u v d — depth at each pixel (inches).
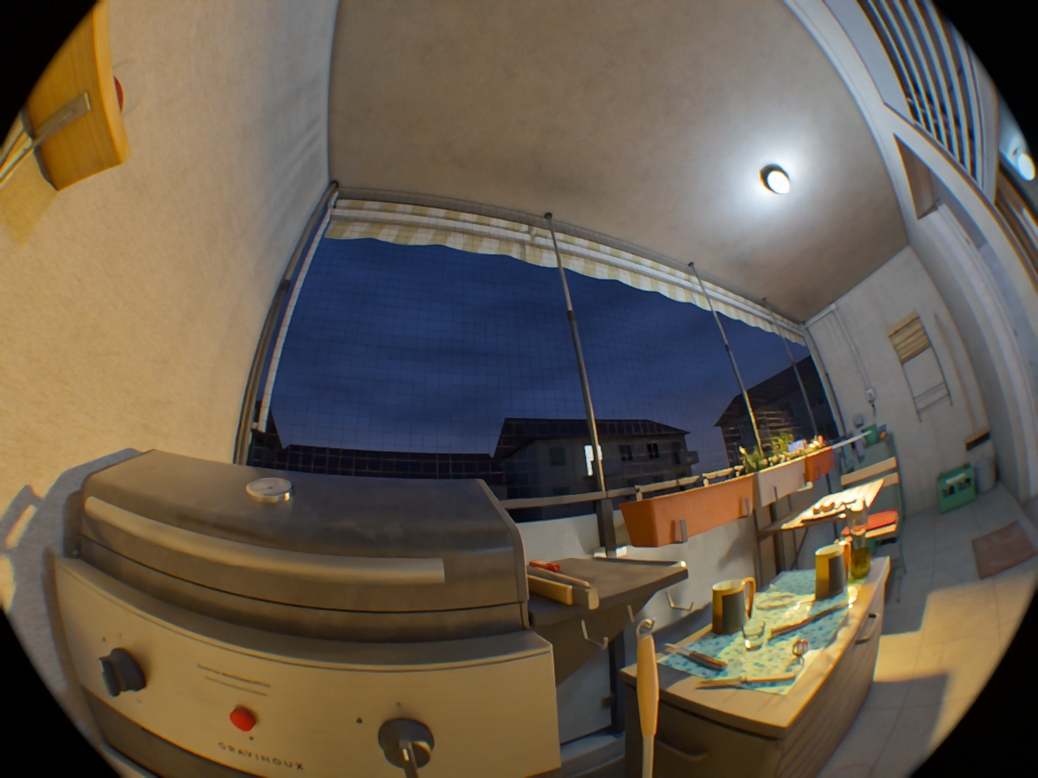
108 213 5.82
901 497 49.44
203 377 20.25
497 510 14.26
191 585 6.31
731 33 21.78
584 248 66.16
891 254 57.97
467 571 10.72
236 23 6.92
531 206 59.34
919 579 18.75
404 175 49.32
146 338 12.02
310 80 24.05
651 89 35.23
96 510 3.90
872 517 35.66
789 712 6.62
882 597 13.94
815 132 33.19
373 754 4.70
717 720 9.89
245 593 7.23
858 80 14.89
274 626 7.23
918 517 40.86
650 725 7.77
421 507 13.63
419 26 24.82
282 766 2.90
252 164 20.78
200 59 6.48
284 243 34.99
